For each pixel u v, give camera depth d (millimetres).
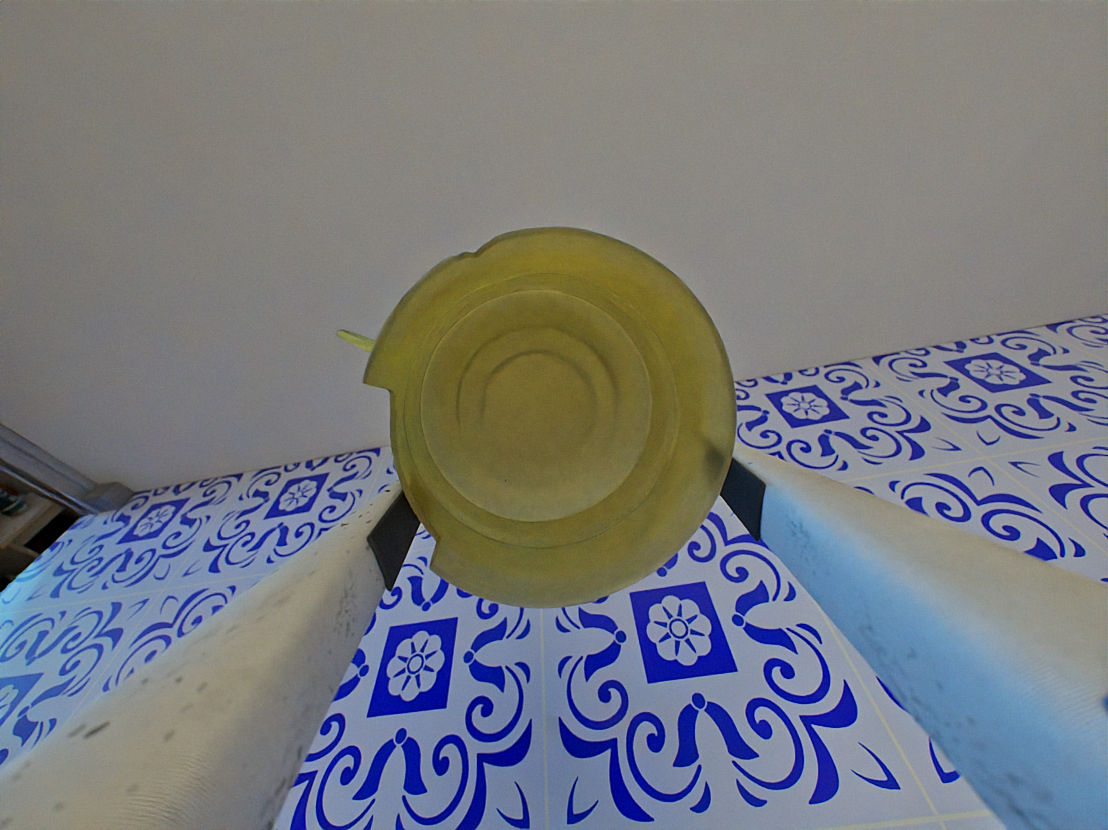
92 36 214
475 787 207
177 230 285
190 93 234
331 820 208
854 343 398
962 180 297
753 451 100
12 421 394
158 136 247
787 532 79
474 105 248
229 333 344
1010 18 234
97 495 447
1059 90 261
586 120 257
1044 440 299
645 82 246
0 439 395
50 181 258
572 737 216
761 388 408
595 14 223
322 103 242
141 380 371
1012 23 236
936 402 349
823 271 342
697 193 292
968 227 323
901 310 375
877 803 176
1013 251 340
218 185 268
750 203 300
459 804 203
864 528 65
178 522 422
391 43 226
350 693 256
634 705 222
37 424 399
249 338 349
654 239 314
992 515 263
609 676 235
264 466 465
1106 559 230
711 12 226
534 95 247
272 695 54
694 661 233
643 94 250
